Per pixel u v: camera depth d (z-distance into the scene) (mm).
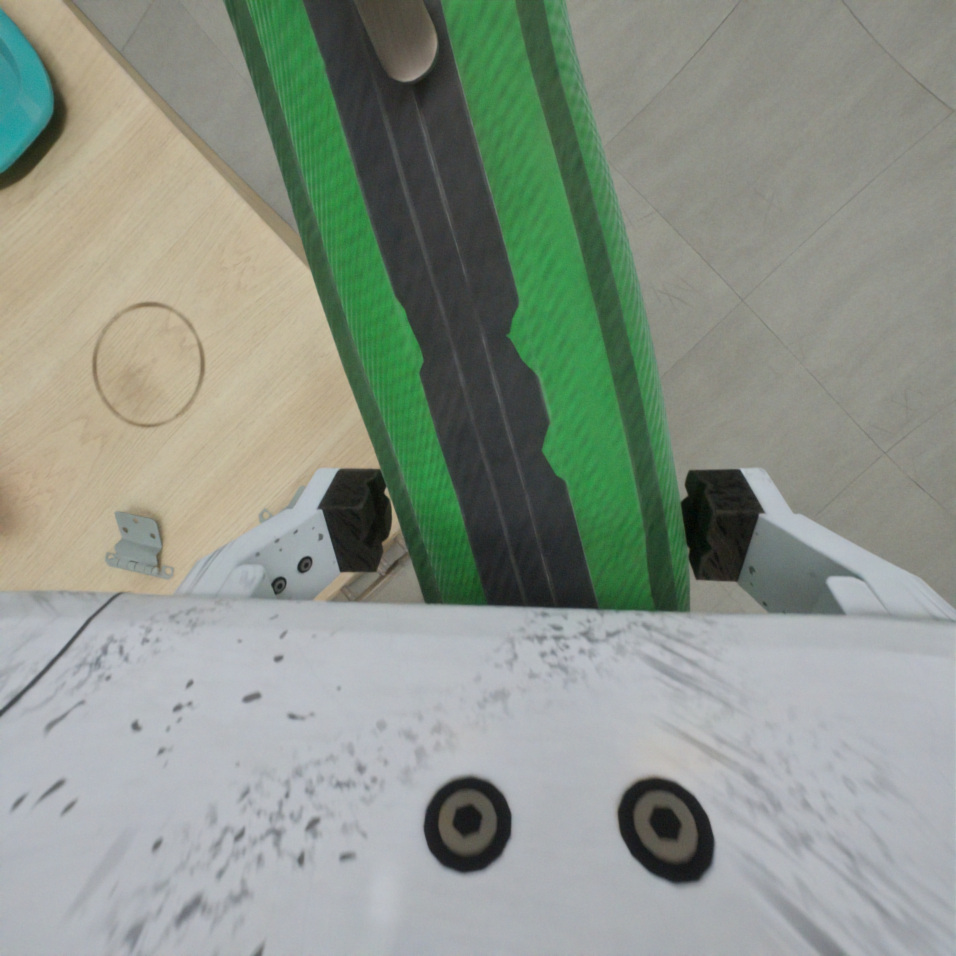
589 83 1100
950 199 1055
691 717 53
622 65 1093
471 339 85
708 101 1081
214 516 413
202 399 410
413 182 79
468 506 93
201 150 444
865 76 1059
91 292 414
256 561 93
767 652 59
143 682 61
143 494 418
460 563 98
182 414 412
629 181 1102
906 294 1065
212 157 517
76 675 63
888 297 1067
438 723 55
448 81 76
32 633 69
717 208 1089
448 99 76
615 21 1091
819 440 1091
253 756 53
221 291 405
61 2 405
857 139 1062
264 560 94
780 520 91
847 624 62
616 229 88
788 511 93
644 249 1106
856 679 55
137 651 65
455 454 91
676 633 63
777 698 54
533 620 66
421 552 102
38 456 424
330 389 401
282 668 62
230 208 401
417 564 103
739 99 1076
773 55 1069
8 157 400
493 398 87
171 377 411
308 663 62
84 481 422
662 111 1090
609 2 1091
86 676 62
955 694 55
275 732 55
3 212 417
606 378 86
